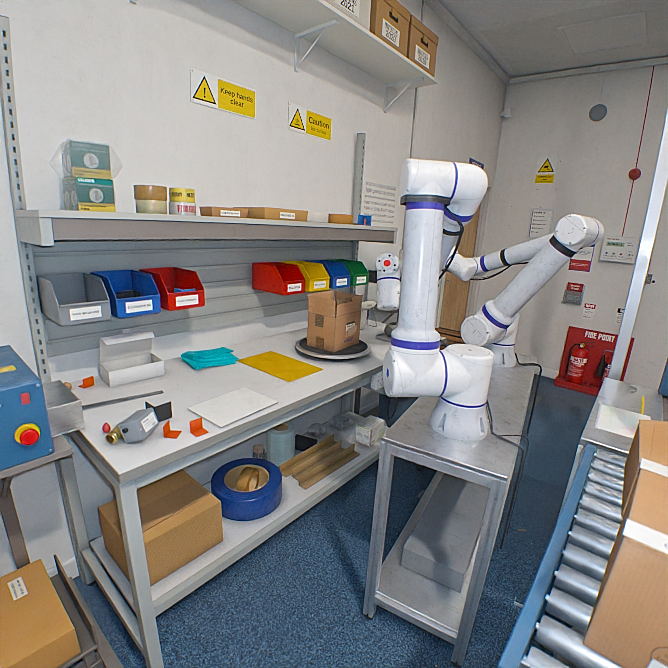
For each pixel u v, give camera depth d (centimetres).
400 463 253.8
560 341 411.3
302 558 175.7
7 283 121.3
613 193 356.5
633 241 348.2
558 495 226.4
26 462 89.4
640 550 55.5
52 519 146.8
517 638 65.7
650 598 55.3
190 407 122.2
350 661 131.9
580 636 65.2
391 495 222.1
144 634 107.0
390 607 140.4
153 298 133.2
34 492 140.0
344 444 232.7
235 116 171.1
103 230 110.3
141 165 145.5
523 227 415.3
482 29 299.9
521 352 440.5
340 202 237.8
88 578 151.8
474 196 115.6
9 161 110.5
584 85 354.0
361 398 306.0
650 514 61.9
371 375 166.3
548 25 283.9
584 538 89.6
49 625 106.0
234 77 166.2
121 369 135.8
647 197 339.7
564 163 378.5
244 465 188.9
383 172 264.8
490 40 316.9
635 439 109.3
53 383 114.0
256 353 178.7
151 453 97.7
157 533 132.1
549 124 380.2
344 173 234.8
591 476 114.9
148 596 105.4
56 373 138.3
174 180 156.8
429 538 158.7
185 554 141.9
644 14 250.6
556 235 151.9
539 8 262.6
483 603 156.1
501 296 176.6
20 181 113.2
